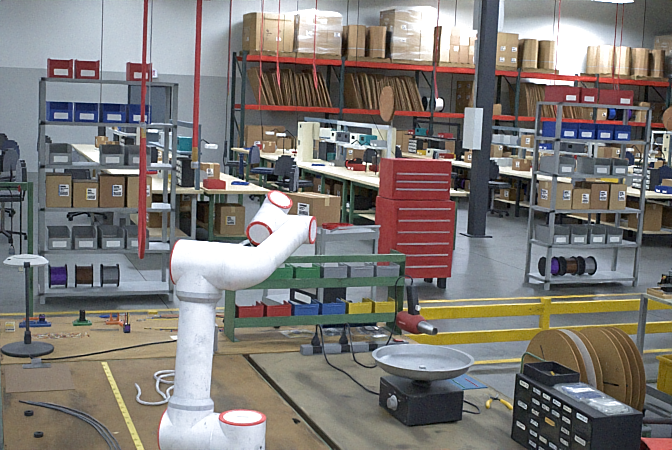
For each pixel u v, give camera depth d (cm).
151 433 282.3
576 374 279.1
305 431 290.6
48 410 297.8
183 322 233.7
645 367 715.1
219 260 230.3
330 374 353.2
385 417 307.0
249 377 344.6
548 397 271.4
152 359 362.0
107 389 322.3
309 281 400.2
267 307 396.9
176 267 232.7
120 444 272.0
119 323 410.4
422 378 294.3
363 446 279.9
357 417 305.8
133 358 362.5
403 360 317.0
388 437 288.5
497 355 733.9
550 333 529.0
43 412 295.6
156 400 313.4
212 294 233.1
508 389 645.1
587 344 518.8
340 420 302.2
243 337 402.2
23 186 582.2
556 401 267.3
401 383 308.3
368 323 431.9
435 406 300.1
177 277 233.8
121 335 395.7
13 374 332.6
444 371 293.9
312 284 400.9
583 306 748.7
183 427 231.6
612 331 536.9
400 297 418.7
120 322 410.5
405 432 293.6
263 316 402.3
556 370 290.5
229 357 370.1
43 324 403.6
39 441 270.8
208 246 233.3
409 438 288.3
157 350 375.2
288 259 395.7
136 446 271.0
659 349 772.3
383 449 278.1
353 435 288.9
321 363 367.6
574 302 745.5
